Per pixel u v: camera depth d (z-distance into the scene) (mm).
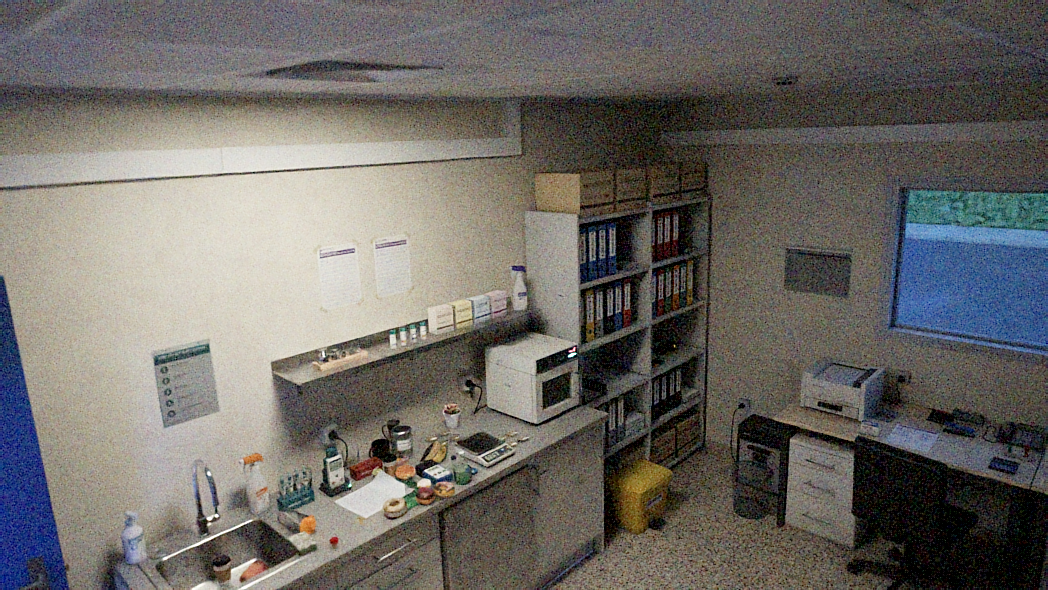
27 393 2155
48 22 1113
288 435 3053
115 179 2377
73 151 2316
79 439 2441
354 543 2610
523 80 2632
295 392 3051
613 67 2225
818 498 3963
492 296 3642
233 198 2736
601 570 3804
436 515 2931
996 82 3556
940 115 3759
